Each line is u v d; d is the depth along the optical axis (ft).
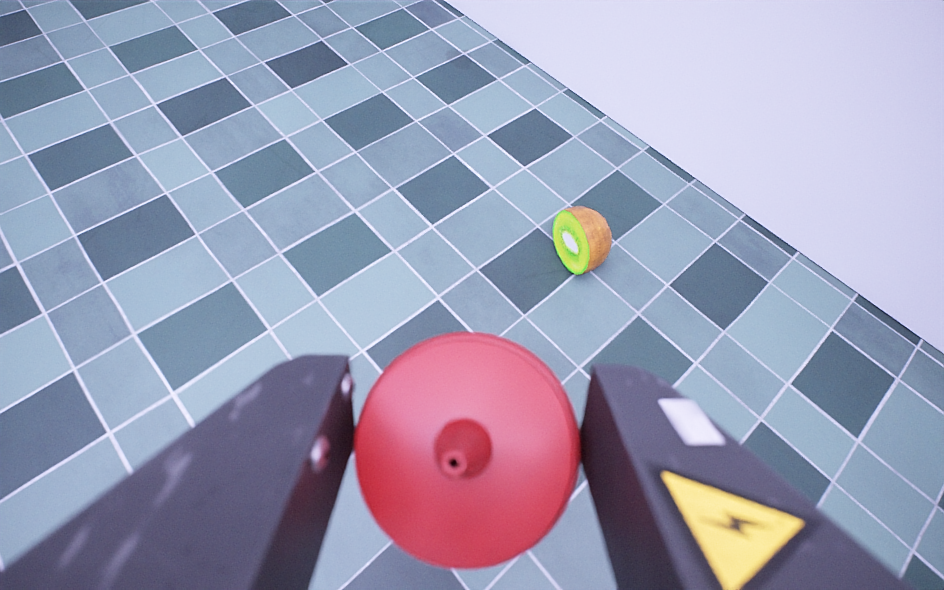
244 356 1.143
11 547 0.914
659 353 1.233
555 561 0.972
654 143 1.615
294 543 0.241
